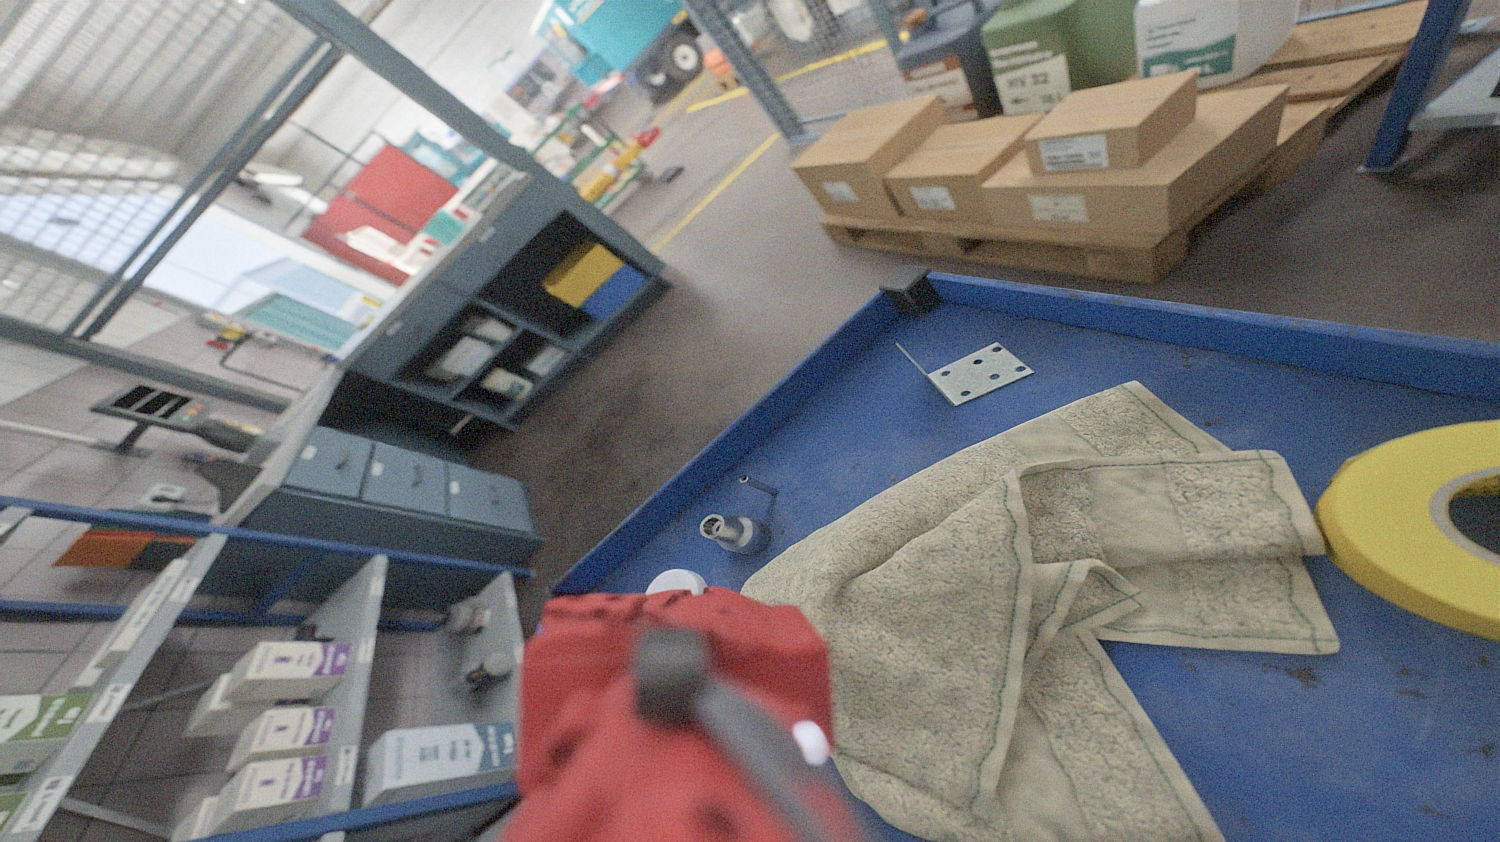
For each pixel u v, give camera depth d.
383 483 1.646
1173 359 0.233
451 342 2.911
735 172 3.152
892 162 1.404
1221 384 0.216
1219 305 0.968
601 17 5.226
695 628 0.061
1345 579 0.163
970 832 0.174
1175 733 0.166
